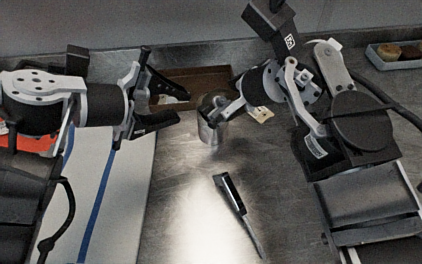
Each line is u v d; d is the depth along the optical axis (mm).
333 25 781
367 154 219
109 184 537
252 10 262
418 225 210
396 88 703
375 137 224
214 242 463
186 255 451
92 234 471
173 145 604
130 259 444
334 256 226
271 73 318
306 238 462
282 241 460
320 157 261
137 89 319
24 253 247
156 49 766
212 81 742
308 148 268
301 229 473
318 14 748
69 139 604
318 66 262
